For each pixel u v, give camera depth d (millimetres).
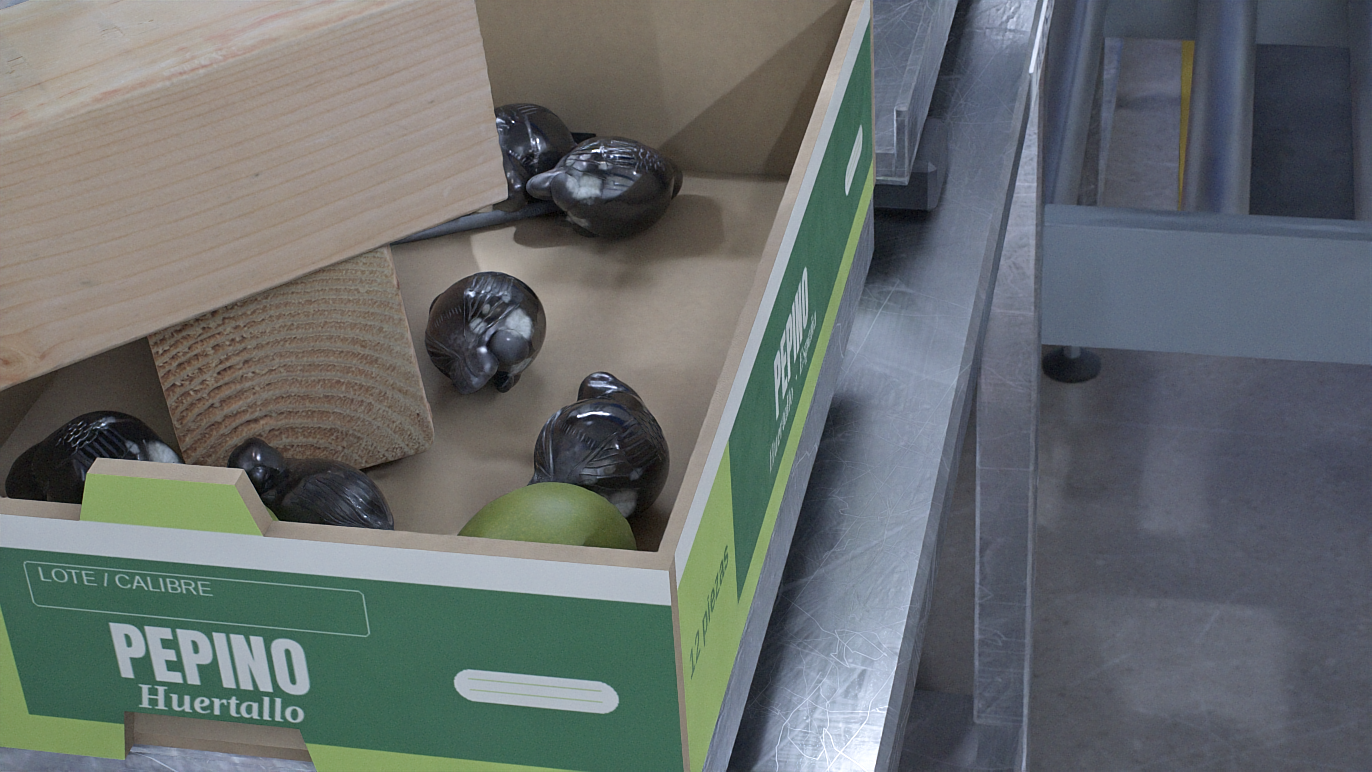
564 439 856
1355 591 2203
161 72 781
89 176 782
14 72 792
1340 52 3056
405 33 813
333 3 806
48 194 778
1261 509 2310
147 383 971
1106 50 2779
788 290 877
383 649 746
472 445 923
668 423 928
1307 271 1714
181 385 866
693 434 922
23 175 771
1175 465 2375
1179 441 2408
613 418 860
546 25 1065
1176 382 2492
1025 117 1301
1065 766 2037
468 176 852
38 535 749
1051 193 1814
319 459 844
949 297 1130
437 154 841
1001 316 1663
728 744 820
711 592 773
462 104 837
